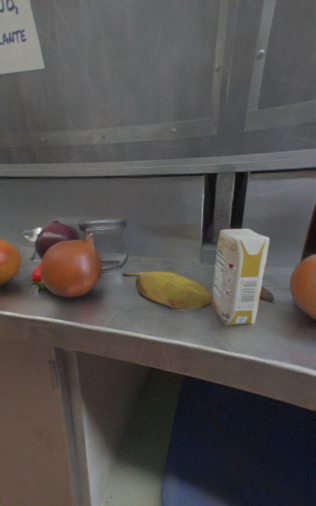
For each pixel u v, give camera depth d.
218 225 0.411
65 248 0.286
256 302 0.238
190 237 0.434
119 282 0.358
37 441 0.387
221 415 0.569
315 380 0.195
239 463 0.487
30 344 0.322
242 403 0.597
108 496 0.474
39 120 0.436
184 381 0.654
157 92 0.365
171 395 0.654
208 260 0.424
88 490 0.421
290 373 0.199
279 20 0.298
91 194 0.466
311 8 0.289
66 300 0.309
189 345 0.223
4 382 0.365
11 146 0.471
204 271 0.393
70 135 0.427
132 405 0.600
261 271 0.225
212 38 0.328
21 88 0.427
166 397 0.649
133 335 0.240
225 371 0.218
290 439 0.529
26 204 0.521
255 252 0.217
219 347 0.219
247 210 0.390
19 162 0.478
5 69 0.424
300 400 0.205
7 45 0.411
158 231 0.449
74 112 0.412
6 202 0.535
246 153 0.346
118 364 0.489
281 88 0.314
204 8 0.322
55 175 0.448
